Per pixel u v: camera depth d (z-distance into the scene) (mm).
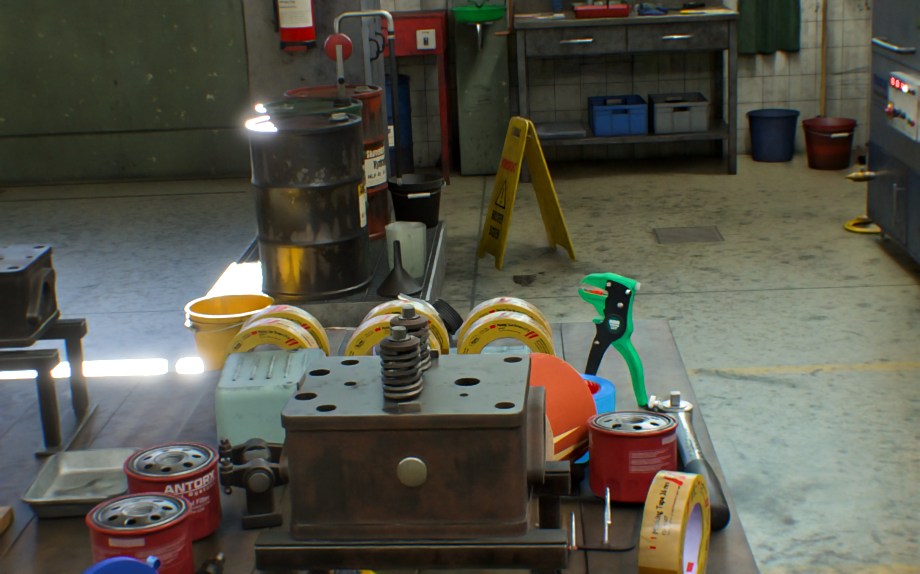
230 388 1722
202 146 8660
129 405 2184
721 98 8401
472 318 1932
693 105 7940
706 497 1379
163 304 5847
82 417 2123
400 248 5045
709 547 1482
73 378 2139
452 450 1177
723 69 8436
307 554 1200
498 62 8123
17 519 1785
